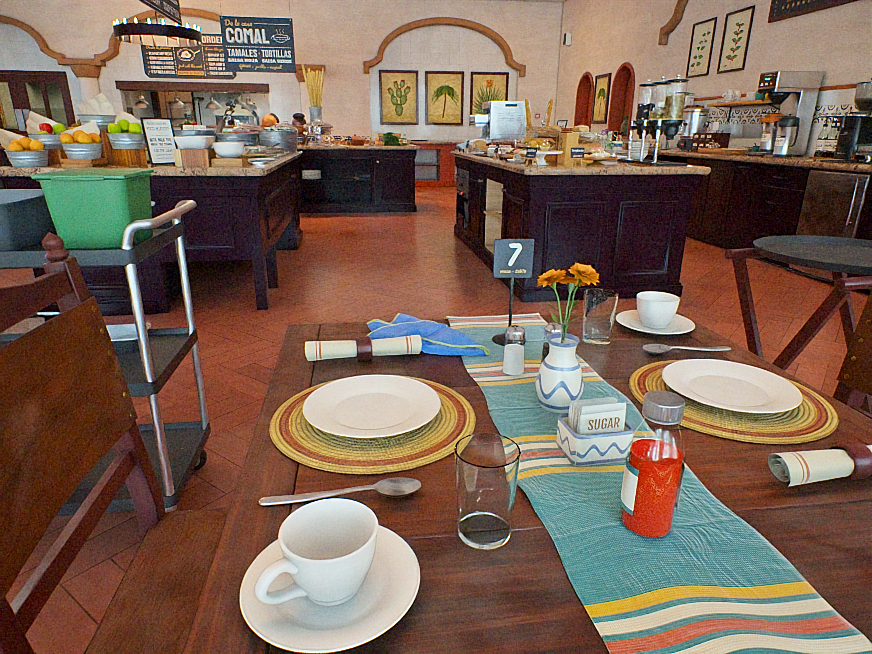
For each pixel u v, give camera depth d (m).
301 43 11.179
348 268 4.980
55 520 1.774
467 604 0.512
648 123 4.100
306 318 3.664
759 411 0.821
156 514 1.052
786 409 0.825
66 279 0.888
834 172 4.442
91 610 1.446
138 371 1.612
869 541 0.596
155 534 1.024
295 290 4.294
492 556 0.570
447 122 12.113
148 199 1.612
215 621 0.493
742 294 1.801
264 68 8.299
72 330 0.876
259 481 0.687
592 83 10.303
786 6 5.695
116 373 0.970
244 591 0.505
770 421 0.830
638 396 0.905
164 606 0.875
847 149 4.646
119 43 10.821
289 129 5.829
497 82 11.989
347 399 0.872
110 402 0.948
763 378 0.941
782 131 5.210
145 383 1.492
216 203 3.569
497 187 5.177
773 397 0.884
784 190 4.956
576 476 0.700
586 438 0.704
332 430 0.761
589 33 10.400
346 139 7.961
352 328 1.215
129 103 13.042
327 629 0.475
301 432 0.790
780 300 4.128
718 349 1.103
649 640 0.476
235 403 2.529
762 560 0.566
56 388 0.822
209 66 11.126
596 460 0.719
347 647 0.450
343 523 0.545
